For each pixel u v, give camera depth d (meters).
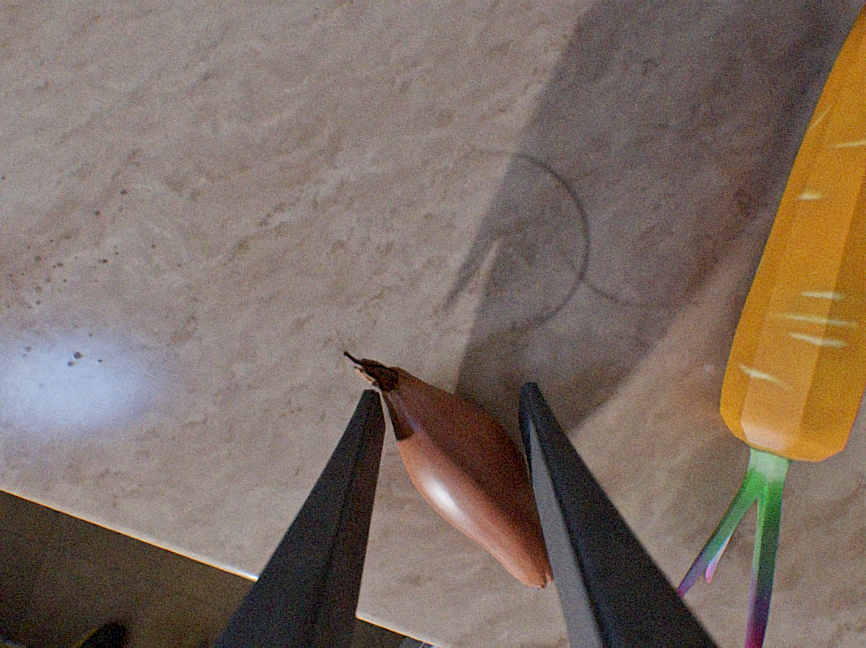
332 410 0.122
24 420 0.123
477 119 0.123
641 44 0.123
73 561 1.043
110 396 0.123
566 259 0.122
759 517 0.103
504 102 0.123
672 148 0.122
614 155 0.122
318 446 0.122
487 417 0.103
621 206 0.122
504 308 0.122
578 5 0.123
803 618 0.118
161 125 0.124
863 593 0.118
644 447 0.120
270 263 0.123
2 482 0.123
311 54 0.124
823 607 0.118
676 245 0.121
